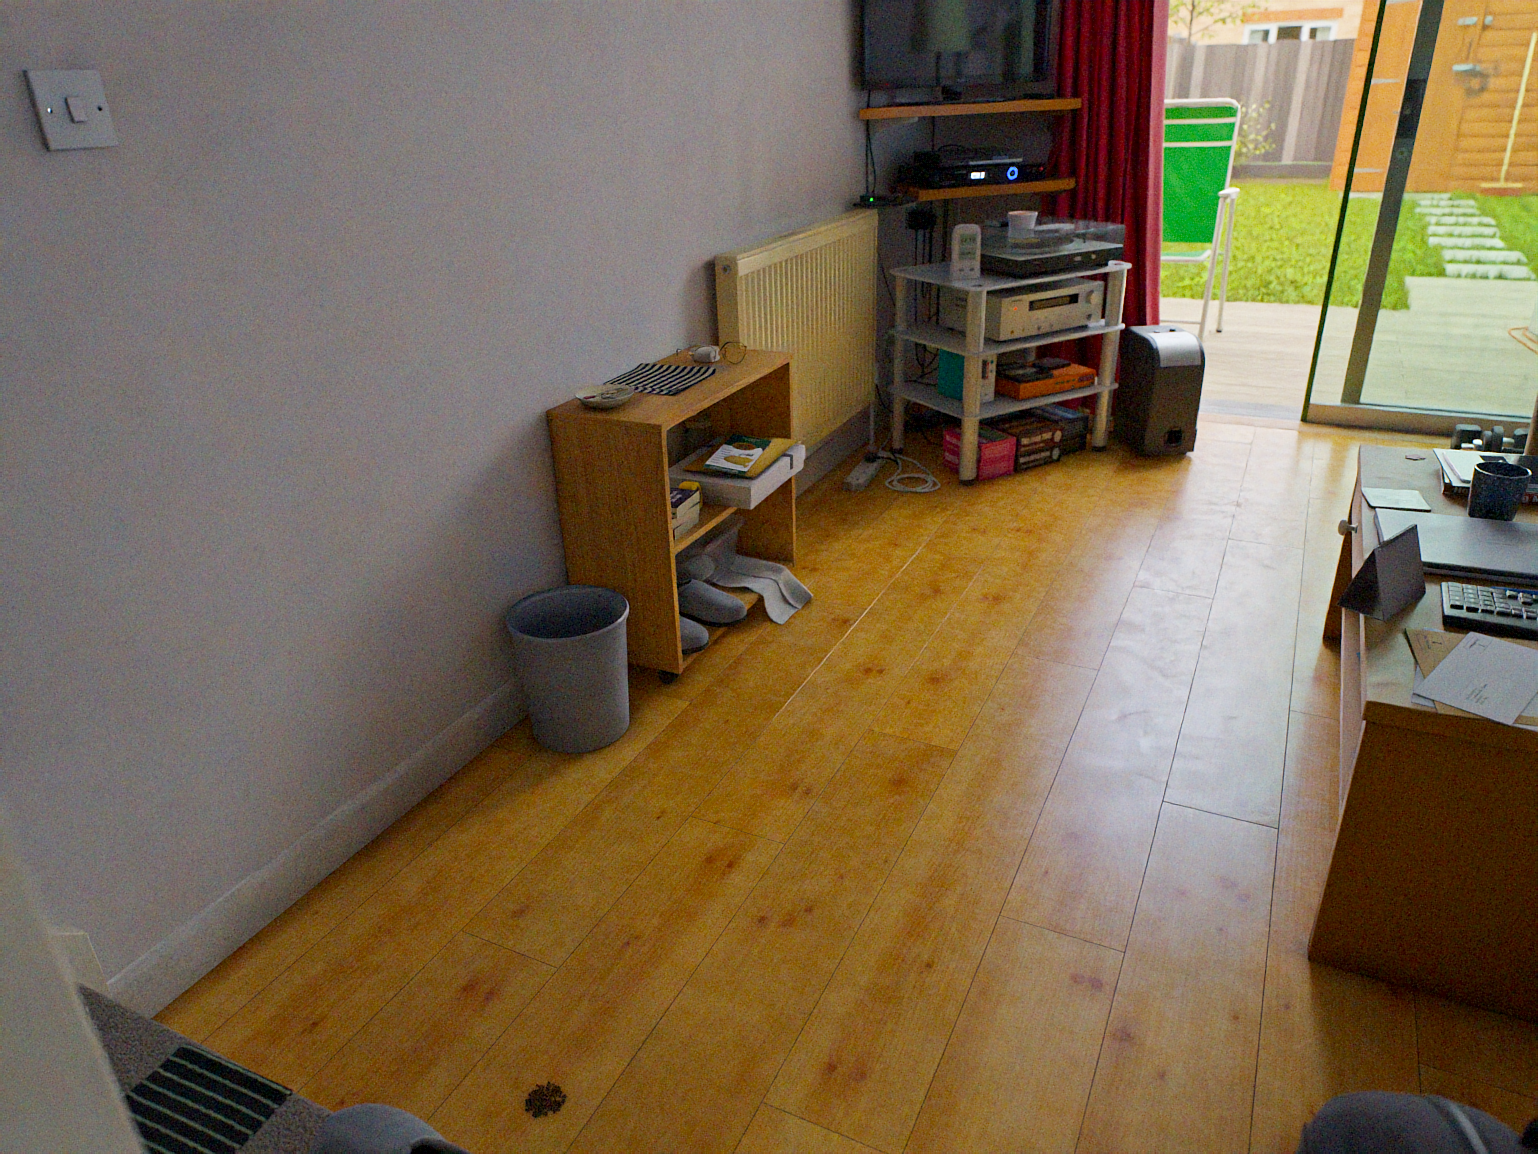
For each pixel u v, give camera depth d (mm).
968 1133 1335
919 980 1562
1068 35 3476
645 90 2289
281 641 1661
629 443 2090
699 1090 1406
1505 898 1403
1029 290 3329
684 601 2458
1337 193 9850
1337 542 2902
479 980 1591
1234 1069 1406
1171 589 2681
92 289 1315
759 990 1555
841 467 3589
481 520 2039
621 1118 1372
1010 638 2481
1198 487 3308
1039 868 1770
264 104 1484
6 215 1215
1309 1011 1487
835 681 2334
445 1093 1415
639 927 1679
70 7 1240
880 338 3827
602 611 2200
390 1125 1087
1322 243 7430
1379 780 1416
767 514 2714
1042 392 3430
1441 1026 1456
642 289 2404
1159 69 3456
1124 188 3614
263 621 1625
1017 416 3633
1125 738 2100
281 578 1642
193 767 1556
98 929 1463
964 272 3237
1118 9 3385
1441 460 2085
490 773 2068
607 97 2175
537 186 2026
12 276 1231
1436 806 1396
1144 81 3453
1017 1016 1497
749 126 2721
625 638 2109
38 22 1212
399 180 1722
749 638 2525
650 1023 1508
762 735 2154
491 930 1684
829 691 2297
